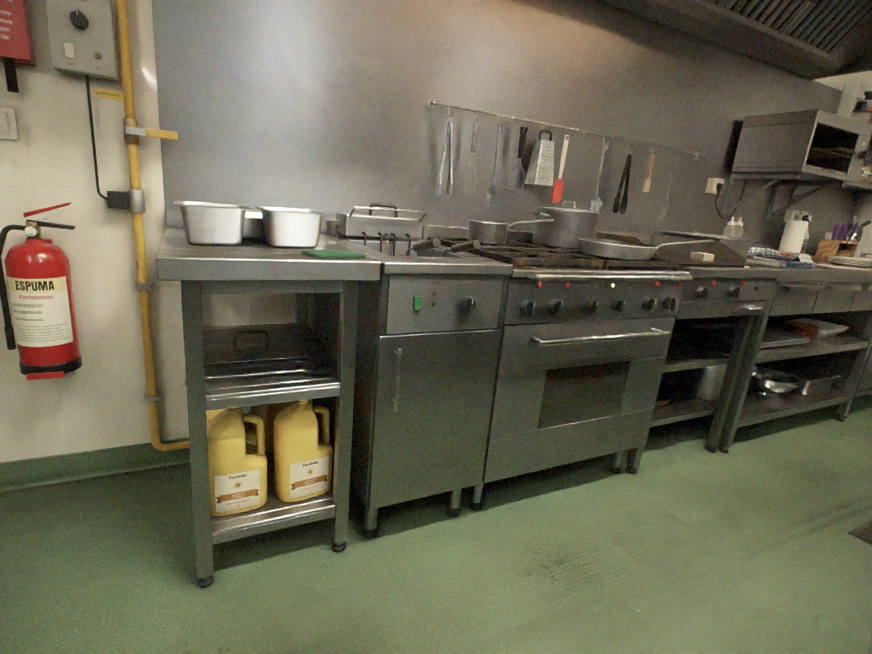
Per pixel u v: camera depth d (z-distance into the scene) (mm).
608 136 2251
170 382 1727
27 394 1541
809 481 2099
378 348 1267
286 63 1609
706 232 2850
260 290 1129
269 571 1350
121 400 1671
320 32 1630
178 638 1131
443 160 1884
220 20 1495
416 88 1830
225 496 1288
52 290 1365
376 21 1700
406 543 1506
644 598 1375
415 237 1771
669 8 2089
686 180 2647
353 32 1676
